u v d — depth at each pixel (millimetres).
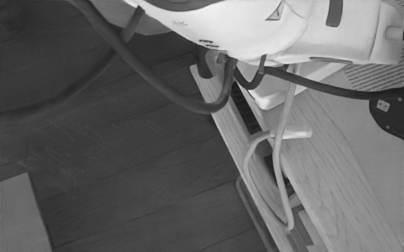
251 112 1318
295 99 721
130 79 1623
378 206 634
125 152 1486
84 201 1400
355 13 451
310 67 716
